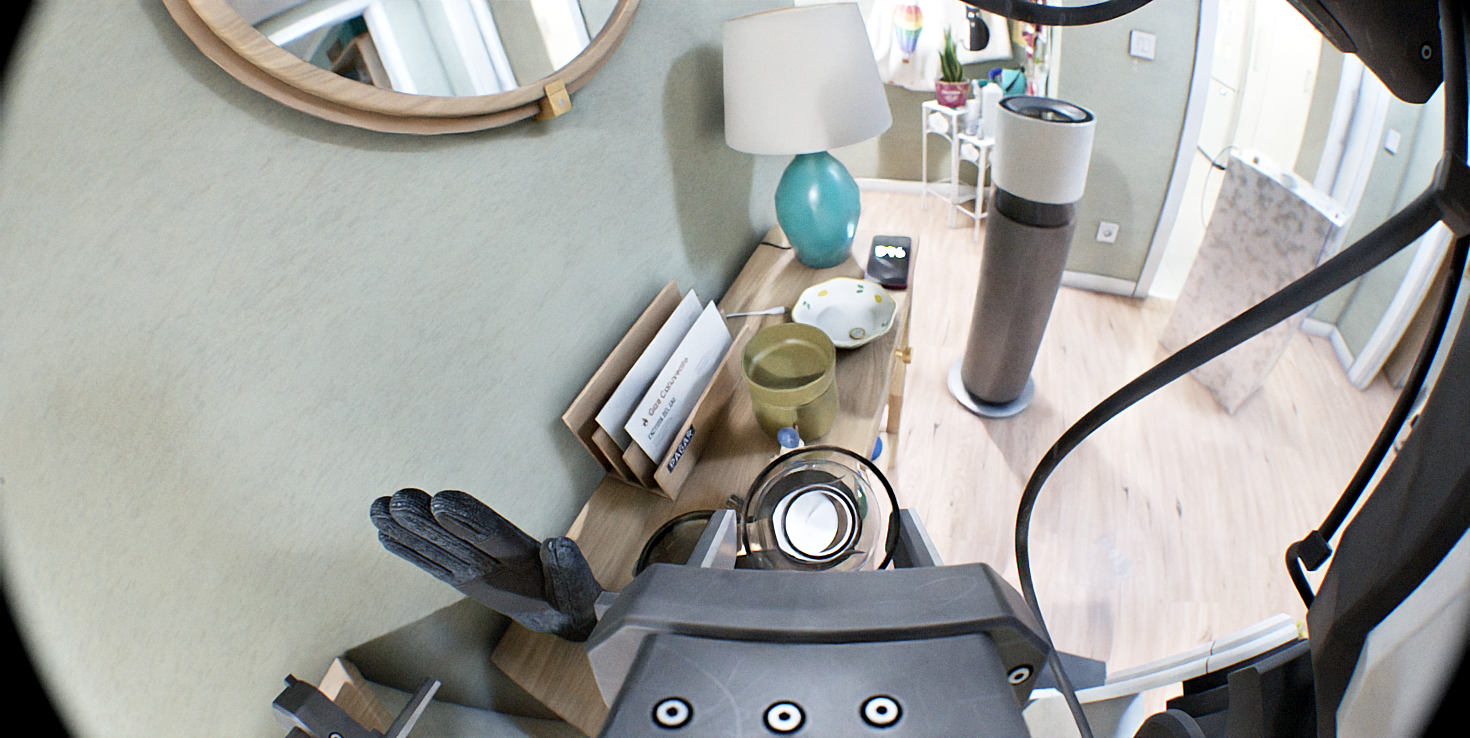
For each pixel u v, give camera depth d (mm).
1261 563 651
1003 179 906
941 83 1780
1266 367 883
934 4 1648
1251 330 67
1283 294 56
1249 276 868
